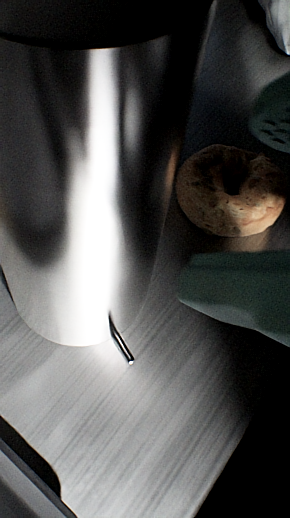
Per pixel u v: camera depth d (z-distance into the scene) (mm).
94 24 124
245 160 383
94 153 153
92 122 141
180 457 283
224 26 513
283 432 1191
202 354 318
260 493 1112
